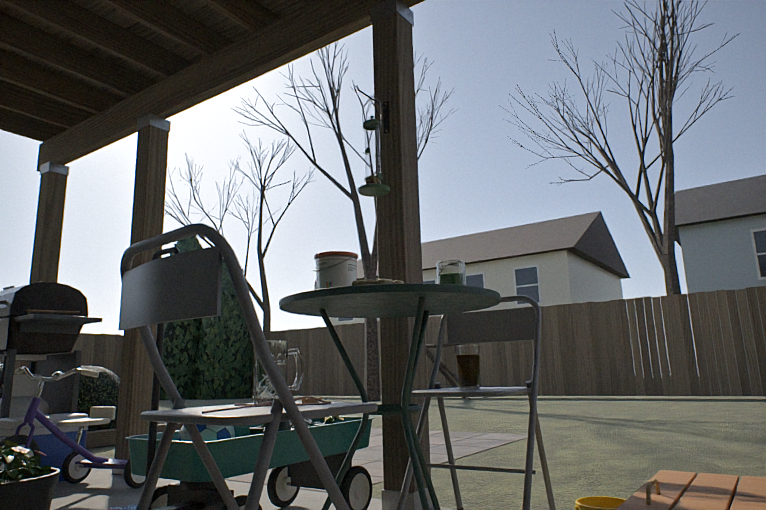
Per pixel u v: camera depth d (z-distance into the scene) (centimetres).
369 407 115.4
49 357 368.3
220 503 164.7
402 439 214.7
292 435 182.1
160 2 311.7
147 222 344.4
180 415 102.5
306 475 218.3
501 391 164.8
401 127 240.0
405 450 213.2
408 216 234.3
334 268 148.0
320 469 100.7
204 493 169.1
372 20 257.9
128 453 314.5
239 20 303.9
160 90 360.9
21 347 324.6
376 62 253.0
